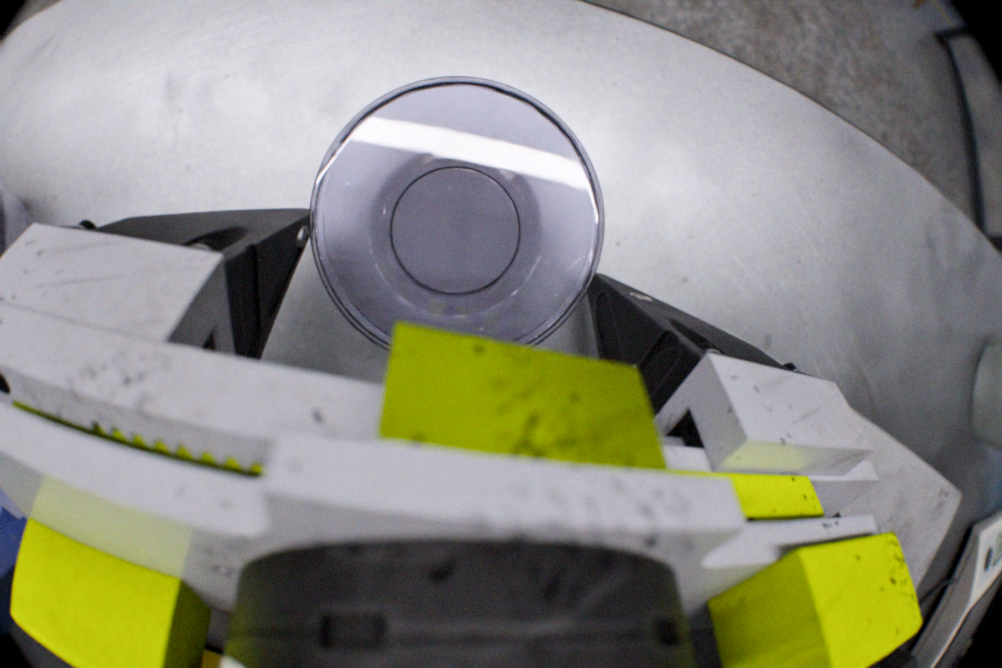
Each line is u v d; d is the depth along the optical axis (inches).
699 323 4.39
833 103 43.16
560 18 5.49
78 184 4.96
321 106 5.31
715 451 2.87
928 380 6.89
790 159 6.05
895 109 44.42
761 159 5.99
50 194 4.89
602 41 5.58
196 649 2.07
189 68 5.01
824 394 3.30
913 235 6.50
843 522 2.27
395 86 5.38
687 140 5.85
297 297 5.53
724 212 6.01
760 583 2.01
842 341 6.46
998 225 40.39
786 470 2.96
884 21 43.13
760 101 5.90
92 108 4.85
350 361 5.68
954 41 38.77
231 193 5.30
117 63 4.81
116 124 4.95
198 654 2.10
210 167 5.22
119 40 4.75
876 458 6.00
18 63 4.30
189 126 5.12
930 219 6.54
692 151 5.87
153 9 4.77
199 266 2.34
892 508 6.22
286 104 5.25
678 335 3.65
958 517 7.76
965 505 7.76
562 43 5.53
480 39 5.42
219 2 4.93
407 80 5.39
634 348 4.23
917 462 6.20
